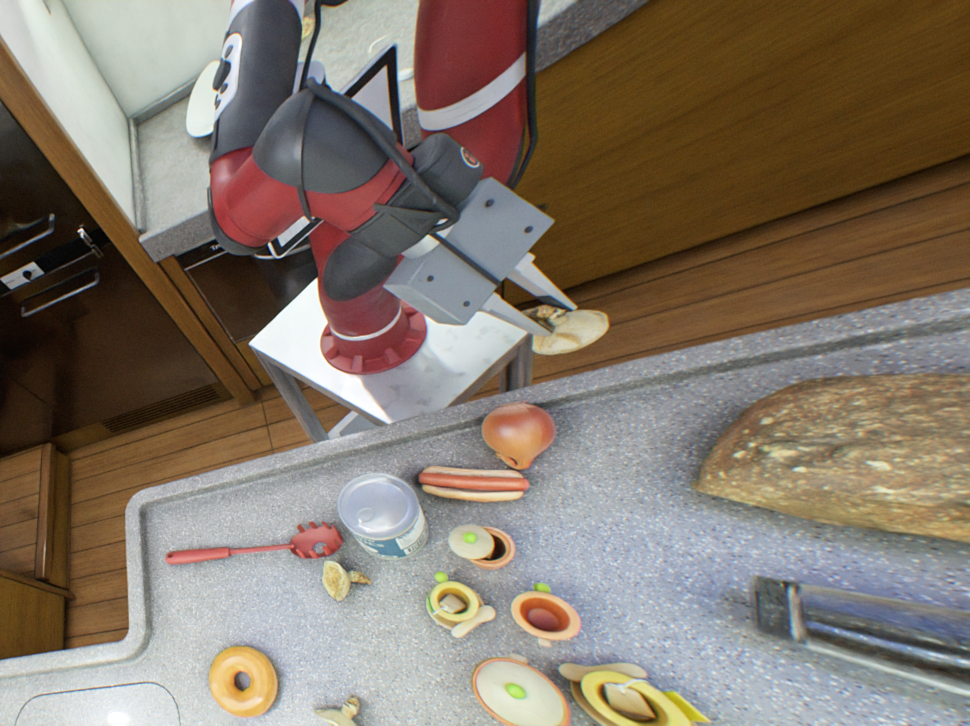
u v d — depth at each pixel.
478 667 0.668
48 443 2.412
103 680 0.965
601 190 1.470
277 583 0.895
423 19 0.744
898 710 0.630
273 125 0.506
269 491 0.977
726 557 0.688
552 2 1.189
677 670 0.663
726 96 1.350
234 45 0.674
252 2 0.676
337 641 0.814
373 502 0.768
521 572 0.747
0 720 1.029
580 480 0.766
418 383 1.103
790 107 1.402
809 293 1.594
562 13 1.147
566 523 0.750
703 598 0.679
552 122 1.309
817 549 0.676
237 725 0.828
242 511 0.984
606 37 1.208
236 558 0.949
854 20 1.305
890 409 0.650
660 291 1.708
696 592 0.682
